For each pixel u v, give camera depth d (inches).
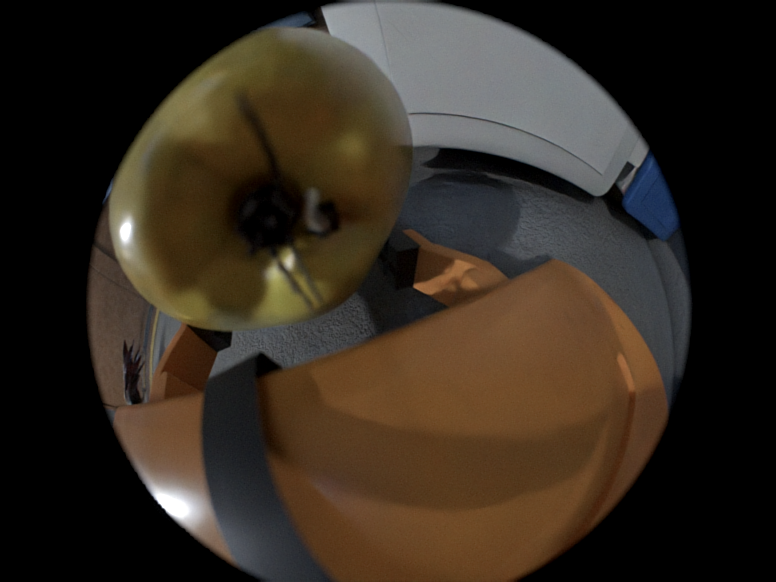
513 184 4.23
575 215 3.38
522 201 3.90
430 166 5.09
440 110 2.17
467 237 3.74
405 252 2.11
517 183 4.24
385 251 2.46
